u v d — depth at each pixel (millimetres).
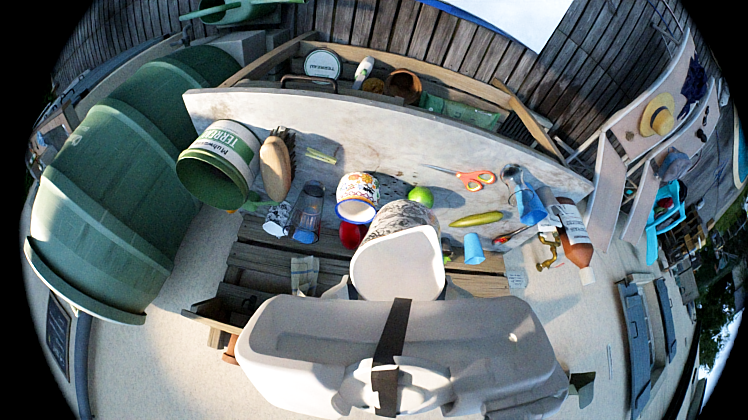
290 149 409
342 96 349
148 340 398
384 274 215
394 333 103
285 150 372
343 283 178
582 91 848
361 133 401
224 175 444
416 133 395
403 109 365
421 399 86
